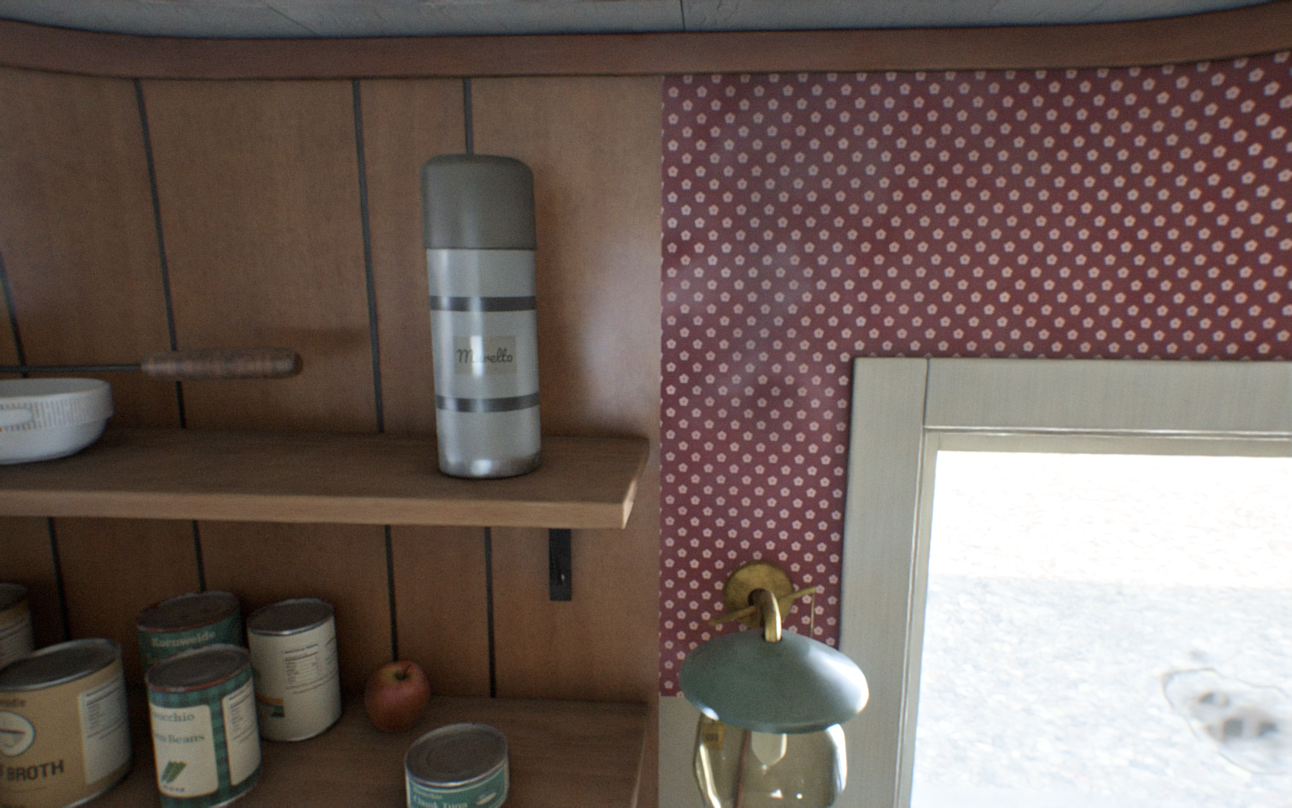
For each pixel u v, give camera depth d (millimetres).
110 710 679
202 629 737
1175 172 683
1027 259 707
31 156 754
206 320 774
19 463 654
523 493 571
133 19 677
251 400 788
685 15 641
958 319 722
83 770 668
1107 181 689
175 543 826
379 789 683
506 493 571
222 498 568
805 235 716
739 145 705
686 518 780
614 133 710
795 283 725
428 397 774
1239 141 676
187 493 571
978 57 665
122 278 772
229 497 568
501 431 599
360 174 734
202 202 751
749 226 718
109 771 684
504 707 809
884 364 720
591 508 549
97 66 721
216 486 588
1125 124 679
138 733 766
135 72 719
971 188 698
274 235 752
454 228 564
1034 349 722
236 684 657
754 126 701
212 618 754
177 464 651
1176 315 707
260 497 566
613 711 802
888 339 730
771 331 736
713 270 728
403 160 729
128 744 704
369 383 775
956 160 694
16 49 724
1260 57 663
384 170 732
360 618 828
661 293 736
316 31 690
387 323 761
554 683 827
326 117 726
